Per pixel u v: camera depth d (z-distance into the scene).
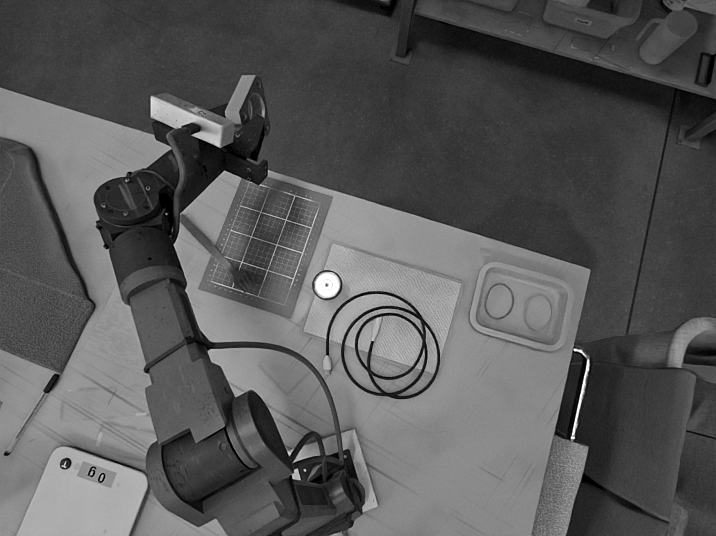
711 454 1.175
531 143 1.738
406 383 0.728
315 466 0.673
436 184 1.702
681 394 0.721
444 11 1.609
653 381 0.778
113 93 1.763
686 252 1.660
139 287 0.379
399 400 0.723
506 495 0.697
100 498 0.674
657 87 1.789
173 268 0.395
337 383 0.727
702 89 1.558
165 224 0.440
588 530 0.810
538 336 0.741
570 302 0.731
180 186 0.423
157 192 0.426
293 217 0.778
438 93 1.775
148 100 1.758
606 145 1.739
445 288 0.756
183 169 0.410
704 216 1.687
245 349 0.736
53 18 1.824
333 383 0.727
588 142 1.741
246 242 0.768
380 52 1.808
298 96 1.767
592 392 0.935
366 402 0.722
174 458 0.330
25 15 1.826
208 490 0.336
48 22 1.821
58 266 0.749
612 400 0.859
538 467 0.705
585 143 1.740
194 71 1.784
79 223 0.775
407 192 1.695
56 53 1.794
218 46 1.807
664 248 1.662
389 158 1.721
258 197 0.784
